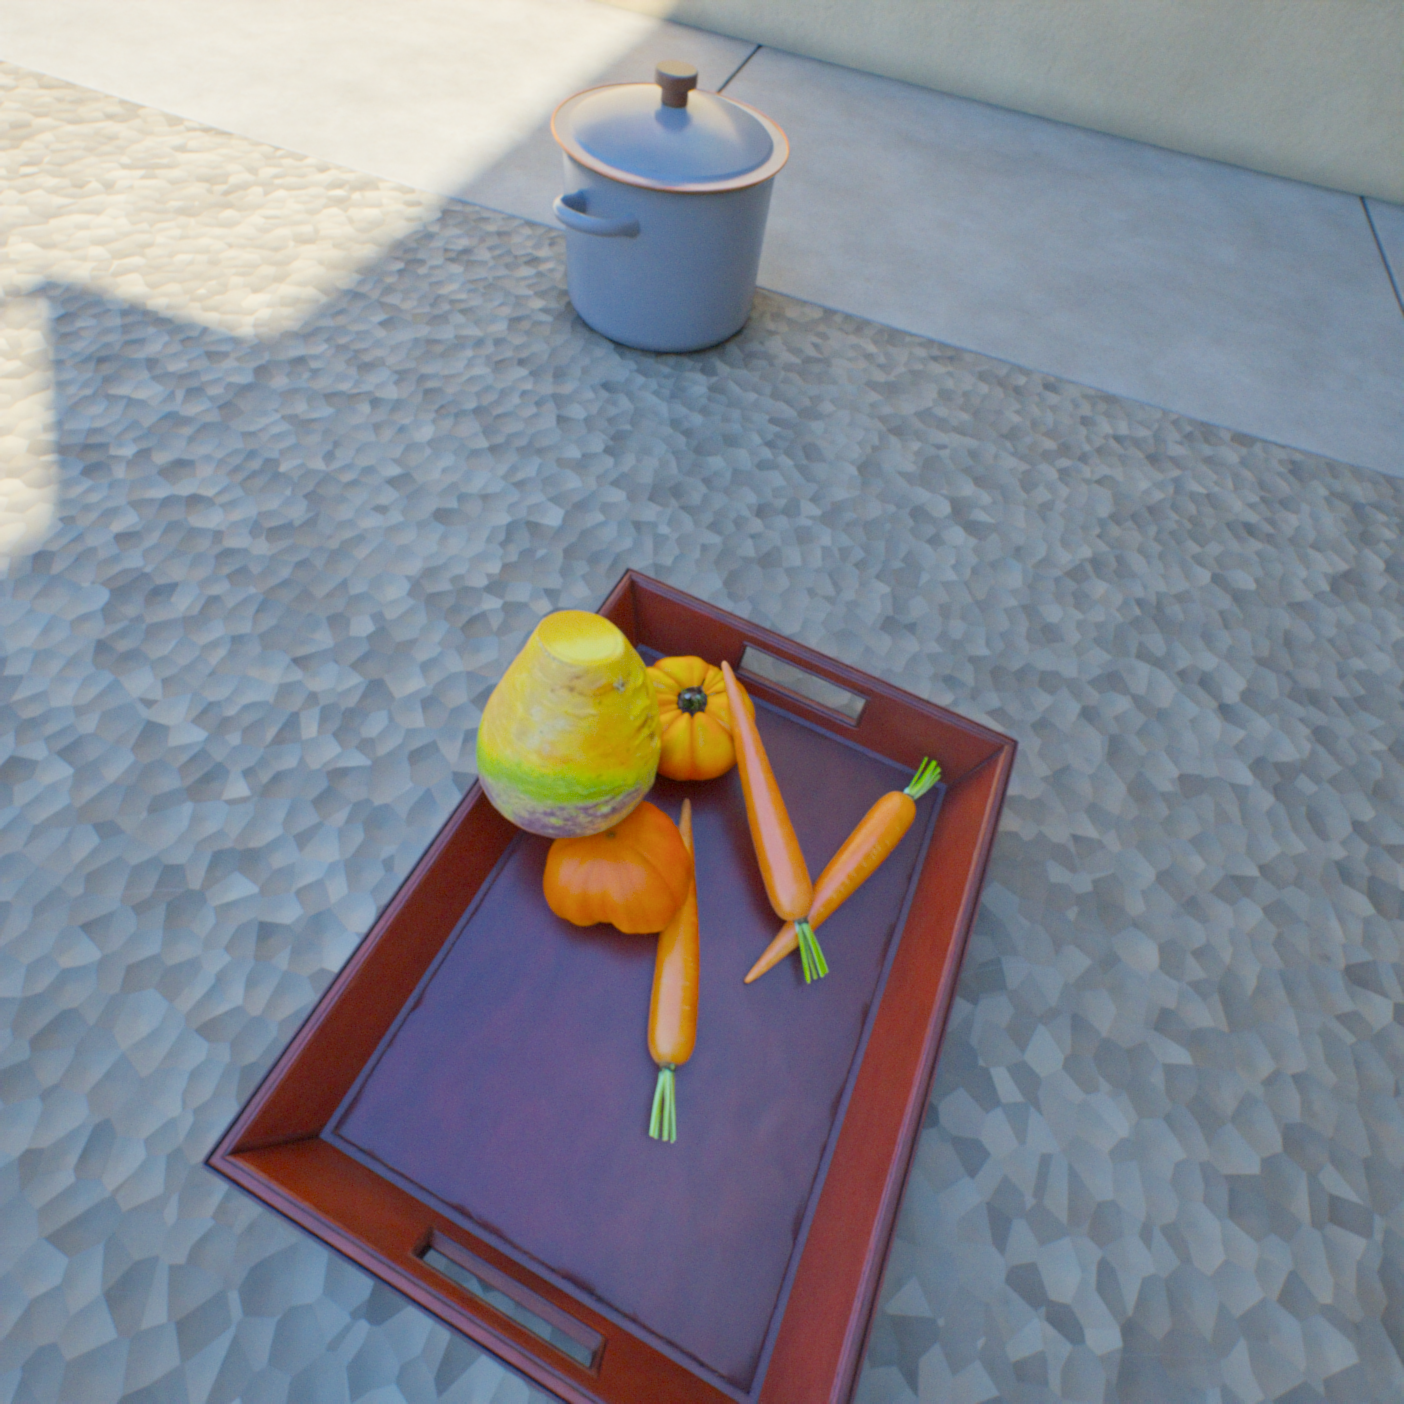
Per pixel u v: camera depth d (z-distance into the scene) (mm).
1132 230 1198
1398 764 669
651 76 1339
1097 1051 508
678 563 710
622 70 1340
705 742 530
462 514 717
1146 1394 413
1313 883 595
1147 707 675
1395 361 1052
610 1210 425
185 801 538
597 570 695
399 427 774
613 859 466
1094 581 756
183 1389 375
